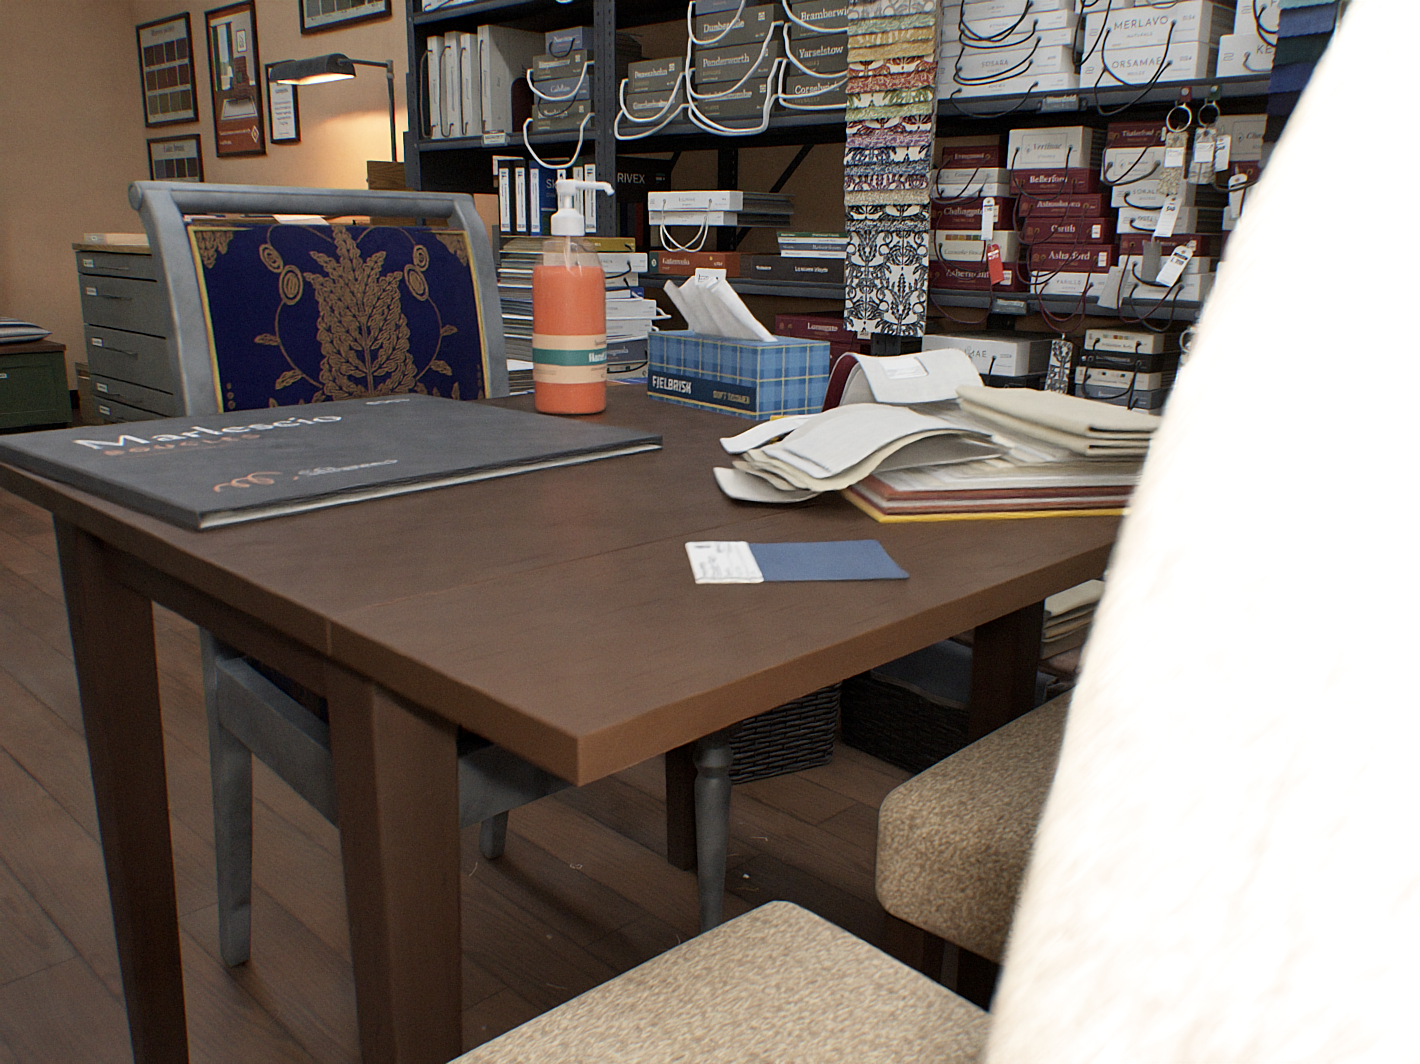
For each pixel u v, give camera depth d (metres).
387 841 0.769
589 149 3.737
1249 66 1.945
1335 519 0.122
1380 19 0.116
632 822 1.989
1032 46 2.193
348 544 0.824
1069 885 0.163
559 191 1.380
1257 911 0.134
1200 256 2.057
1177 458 0.141
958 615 0.729
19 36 5.875
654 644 0.635
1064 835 0.165
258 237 1.412
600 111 3.011
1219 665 0.135
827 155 3.198
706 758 1.461
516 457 1.067
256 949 1.623
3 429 5.456
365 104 4.763
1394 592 0.116
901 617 0.688
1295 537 0.125
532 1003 1.518
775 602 0.711
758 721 2.117
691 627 0.663
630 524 0.893
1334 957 0.132
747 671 0.599
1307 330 0.122
